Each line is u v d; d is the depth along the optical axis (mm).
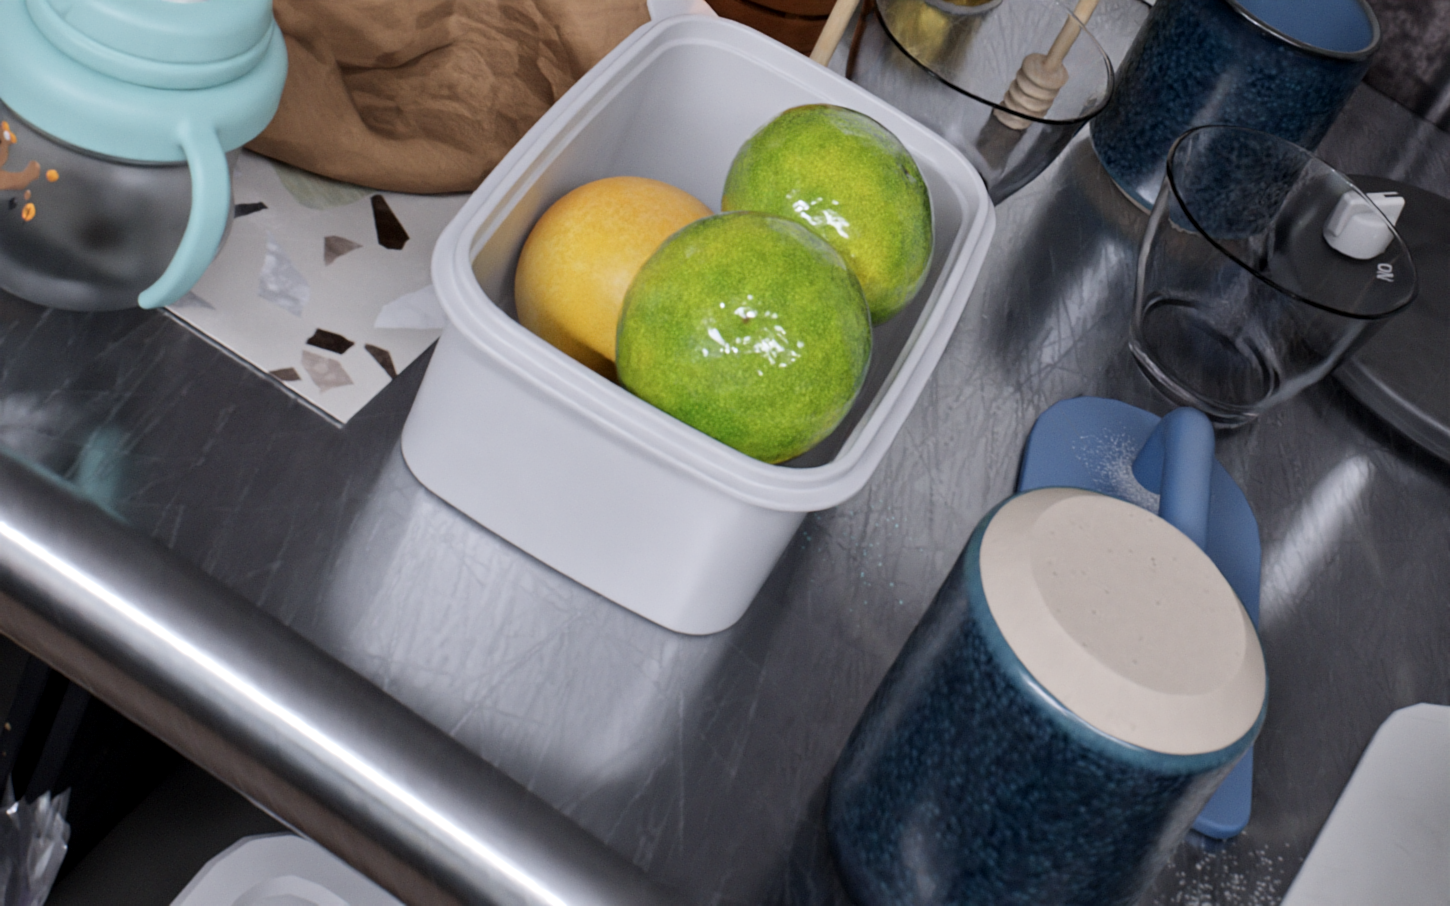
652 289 578
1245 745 530
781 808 573
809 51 788
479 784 543
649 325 574
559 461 582
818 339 574
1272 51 811
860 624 632
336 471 596
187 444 583
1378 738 681
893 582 650
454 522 599
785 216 597
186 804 1261
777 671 606
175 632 546
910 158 646
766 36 717
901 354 632
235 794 1277
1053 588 529
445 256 580
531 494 590
